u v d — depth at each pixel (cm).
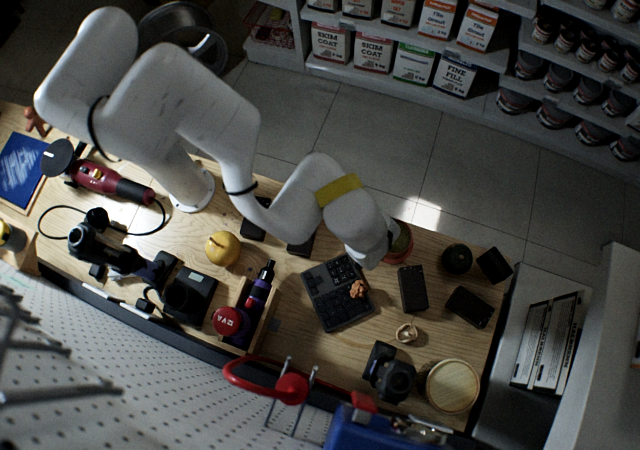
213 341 84.9
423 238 90.6
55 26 245.2
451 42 158.4
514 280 88.0
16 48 241.9
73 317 57.0
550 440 48.5
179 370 56.9
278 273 89.2
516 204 187.3
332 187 52.0
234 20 231.3
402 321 85.1
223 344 77.4
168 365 56.9
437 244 90.1
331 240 91.2
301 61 203.8
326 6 160.6
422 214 187.2
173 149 76.9
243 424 42.2
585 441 42.0
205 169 97.9
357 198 50.9
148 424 29.8
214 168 97.9
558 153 195.6
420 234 91.0
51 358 33.1
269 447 37.3
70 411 24.3
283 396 39.2
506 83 161.9
